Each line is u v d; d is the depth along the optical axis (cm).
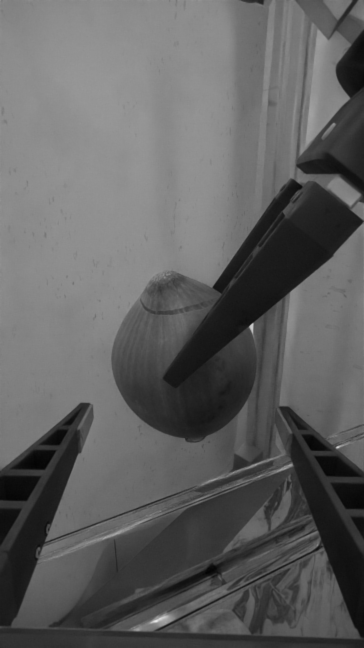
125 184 42.5
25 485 11.4
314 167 15.5
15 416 38.0
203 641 6.4
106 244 43.6
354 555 8.9
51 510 11.4
